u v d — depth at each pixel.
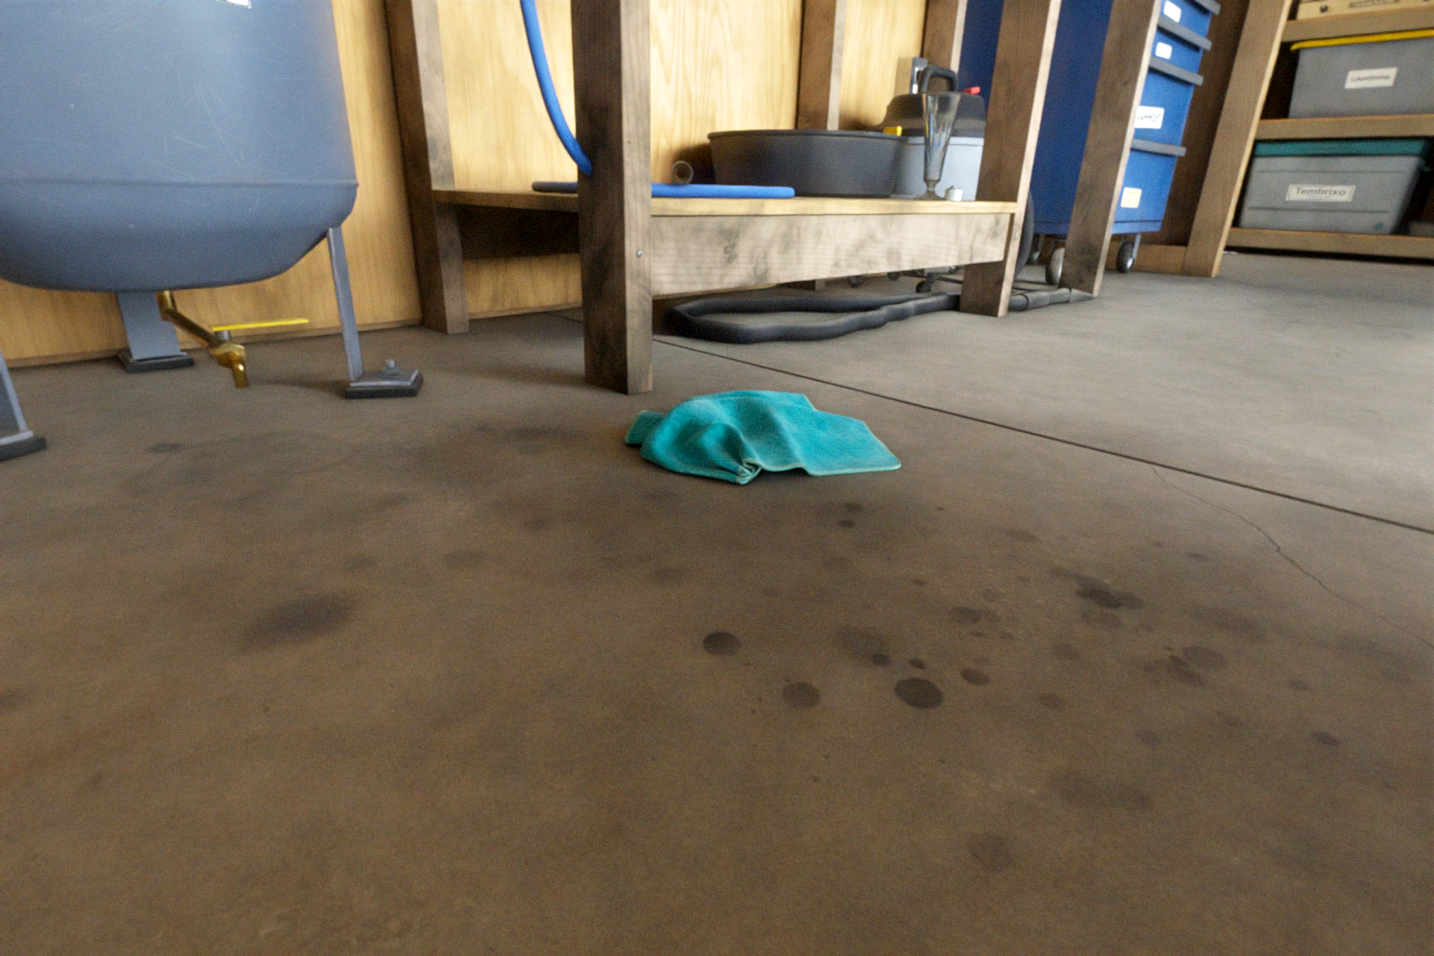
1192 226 2.362
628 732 0.329
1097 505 0.585
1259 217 3.341
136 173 0.571
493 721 0.334
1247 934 0.246
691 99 1.486
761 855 0.270
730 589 0.449
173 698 0.343
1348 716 0.352
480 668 0.370
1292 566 0.496
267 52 0.622
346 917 0.244
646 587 0.449
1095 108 1.691
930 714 0.346
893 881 0.262
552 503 0.563
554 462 0.645
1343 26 2.960
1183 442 0.743
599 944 0.237
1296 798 0.303
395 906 0.248
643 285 0.824
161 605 0.417
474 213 1.181
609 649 0.388
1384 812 0.297
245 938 0.236
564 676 0.366
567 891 0.255
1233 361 1.124
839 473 0.635
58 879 0.254
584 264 0.854
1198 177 2.320
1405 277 2.506
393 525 0.520
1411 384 1.009
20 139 0.534
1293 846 0.280
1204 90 2.257
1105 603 0.444
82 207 0.565
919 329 1.318
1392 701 0.363
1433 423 0.830
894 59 1.894
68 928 0.238
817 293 1.741
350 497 0.564
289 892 0.252
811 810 0.291
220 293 1.023
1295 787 0.308
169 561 0.464
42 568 0.452
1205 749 0.328
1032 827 0.285
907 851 0.274
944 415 0.812
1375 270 2.743
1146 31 1.587
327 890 0.253
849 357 1.082
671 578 0.460
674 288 0.870
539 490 0.586
